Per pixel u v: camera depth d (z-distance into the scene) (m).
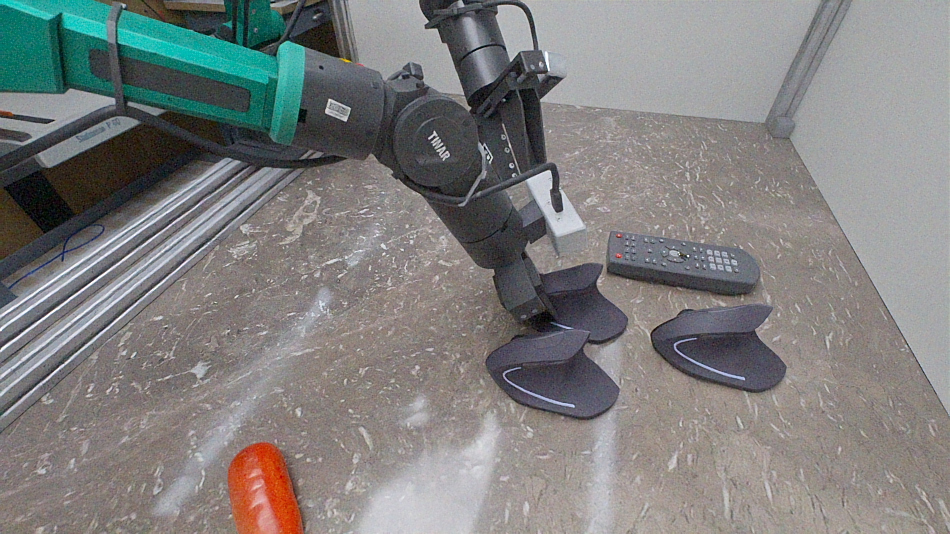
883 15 0.549
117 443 0.355
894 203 0.468
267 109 0.234
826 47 0.672
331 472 0.335
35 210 1.507
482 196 0.299
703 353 0.383
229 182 0.647
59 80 0.192
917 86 0.466
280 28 0.610
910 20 0.497
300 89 0.230
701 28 0.728
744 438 0.349
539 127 0.410
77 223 1.558
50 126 1.089
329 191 0.644
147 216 0.552
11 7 0.171
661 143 0.741
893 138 0.488
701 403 0.373
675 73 0.784
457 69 0.438
